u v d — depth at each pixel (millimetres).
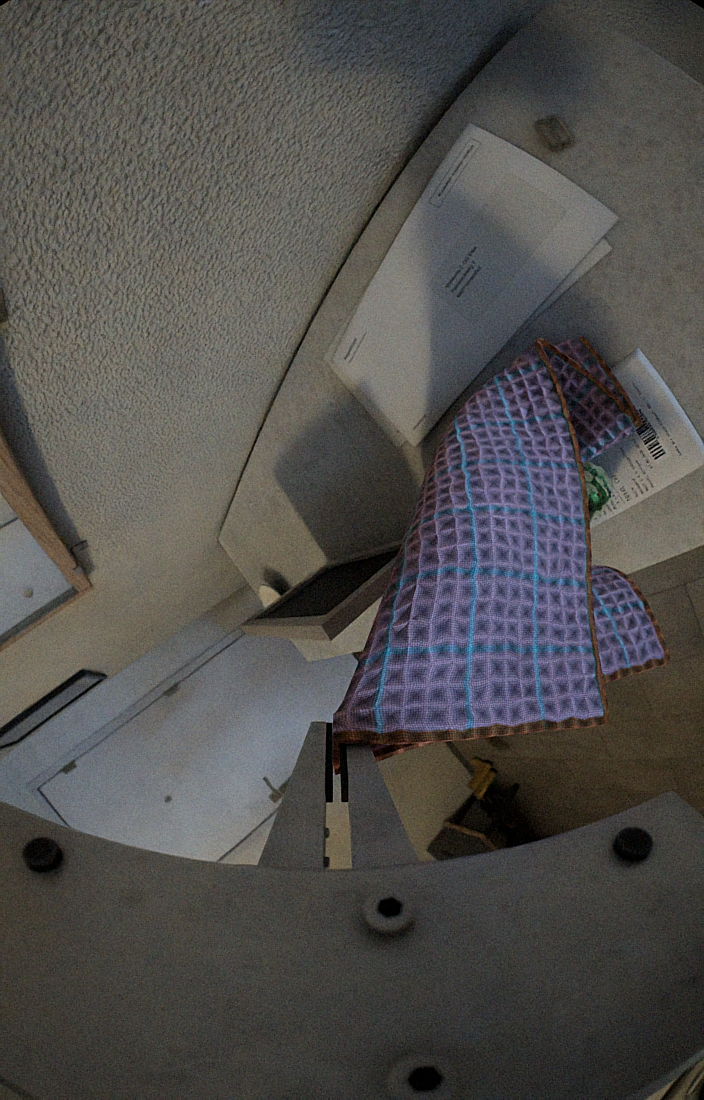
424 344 238
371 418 315
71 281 126
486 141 120
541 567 150
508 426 187
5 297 102
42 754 1201
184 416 326
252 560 673
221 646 1823
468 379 231
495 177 134
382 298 237
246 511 585
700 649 844
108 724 1415
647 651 135
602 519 216
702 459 148
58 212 86
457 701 119
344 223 212
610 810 1469
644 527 196
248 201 151
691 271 100
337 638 592
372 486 359
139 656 1557
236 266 199
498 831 2175
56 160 61
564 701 123
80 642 694
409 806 1969
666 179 76
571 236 133
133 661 1558
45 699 819
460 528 153
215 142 101
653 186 84
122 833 1243
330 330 290
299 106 98
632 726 1169
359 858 60
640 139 68
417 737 109
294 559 552
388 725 111
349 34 56
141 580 667
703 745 923
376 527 387
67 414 209
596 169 98
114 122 61
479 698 121
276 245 201
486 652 130
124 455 308
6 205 62
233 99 80
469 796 2179
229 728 1702
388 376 274
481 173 137
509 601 140
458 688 122
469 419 197
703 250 88
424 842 1912
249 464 502
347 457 362
